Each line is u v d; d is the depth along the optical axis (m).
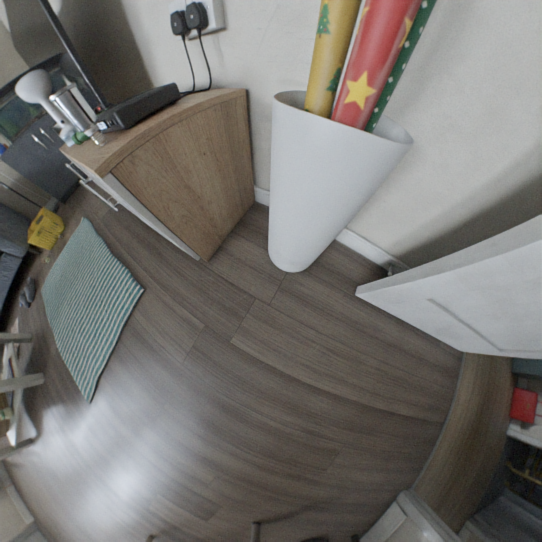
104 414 0.271
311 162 0.133
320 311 0.488
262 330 0.463
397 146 0.088
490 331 0.178
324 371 0.412
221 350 0.434
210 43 0.134
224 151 0.313
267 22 0.088
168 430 0.300
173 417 0.325
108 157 0.113
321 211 0.197
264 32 0.106
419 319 0.375
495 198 0.113
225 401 0.368
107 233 0.592
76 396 0.266
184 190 0.279
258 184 0.560
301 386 0.394
